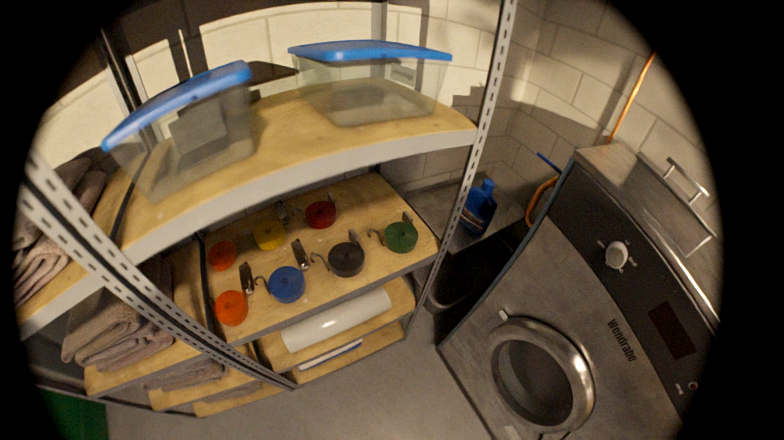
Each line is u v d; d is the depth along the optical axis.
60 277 0.208
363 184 1.010
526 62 0.827
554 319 0.581
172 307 0.397
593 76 0.569
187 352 0.582
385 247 0.822
